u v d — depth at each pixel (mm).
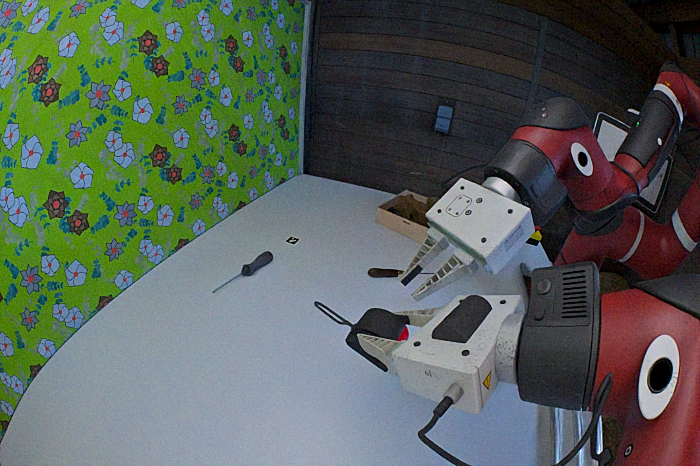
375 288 684
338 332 554
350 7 1507
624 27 628
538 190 241
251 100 843
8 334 179
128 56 372
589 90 1155
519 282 745
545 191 242
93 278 456
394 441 359
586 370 93
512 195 256
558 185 239
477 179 1877
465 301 210
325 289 665
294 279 685
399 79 1707
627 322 82
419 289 286
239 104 794
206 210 811
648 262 311
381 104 1859
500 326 164
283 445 339
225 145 803
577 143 223
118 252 522
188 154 668
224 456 304
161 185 610
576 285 127
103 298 491
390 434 370
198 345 475
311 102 2038
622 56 823
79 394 289
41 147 253
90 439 225
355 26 1584
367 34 1593
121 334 447
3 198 175
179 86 549
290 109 1098
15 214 219
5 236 194
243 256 744
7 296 196
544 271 152
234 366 452
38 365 265
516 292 703
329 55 1774
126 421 296
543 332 125
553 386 109
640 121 196
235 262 717
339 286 679
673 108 122
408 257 816
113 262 511
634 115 299
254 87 830
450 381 152
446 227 293
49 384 258
